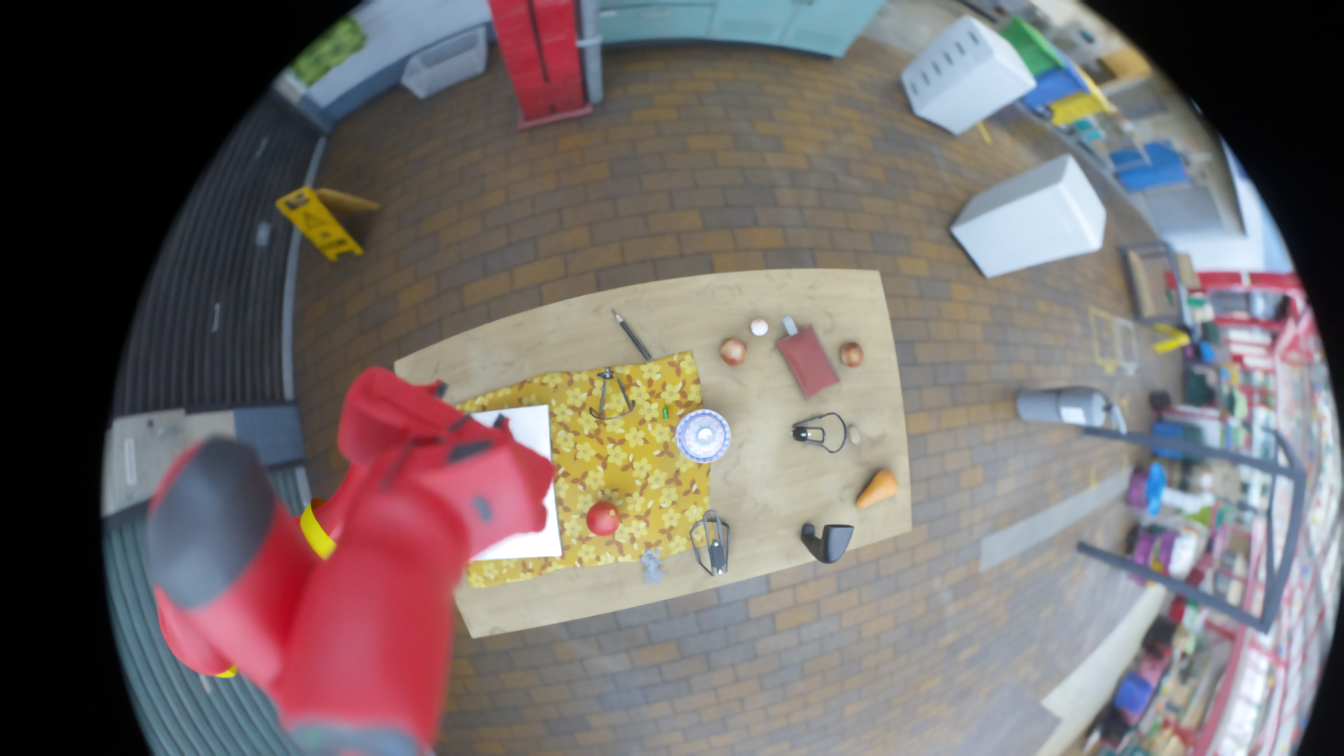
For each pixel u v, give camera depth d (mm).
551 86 813
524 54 551
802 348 757
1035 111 1373
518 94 784
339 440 180
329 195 570
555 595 807
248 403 694
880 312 810
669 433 780
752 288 742
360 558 116
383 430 188
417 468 166
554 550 769
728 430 733
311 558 123
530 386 696
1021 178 1074
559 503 764
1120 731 3608
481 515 197
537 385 699
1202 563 5385
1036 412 1794
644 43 931
